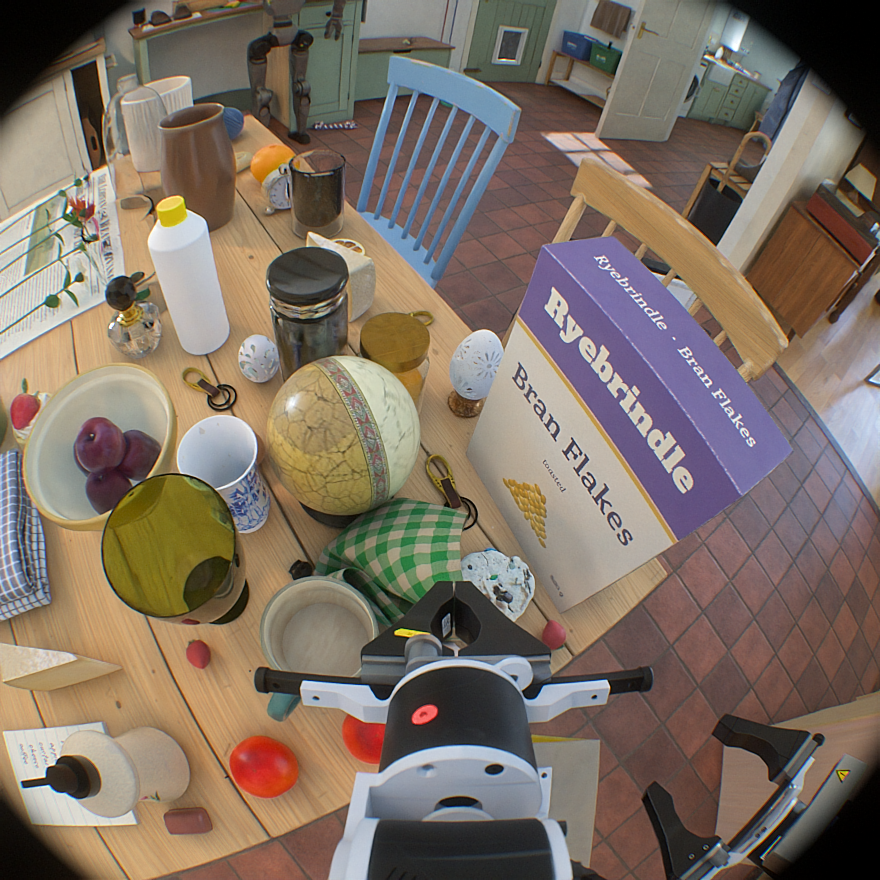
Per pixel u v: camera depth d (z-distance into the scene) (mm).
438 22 2480
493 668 178
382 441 353
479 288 1745
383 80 2463
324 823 873
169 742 318
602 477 318
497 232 1951
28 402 410
